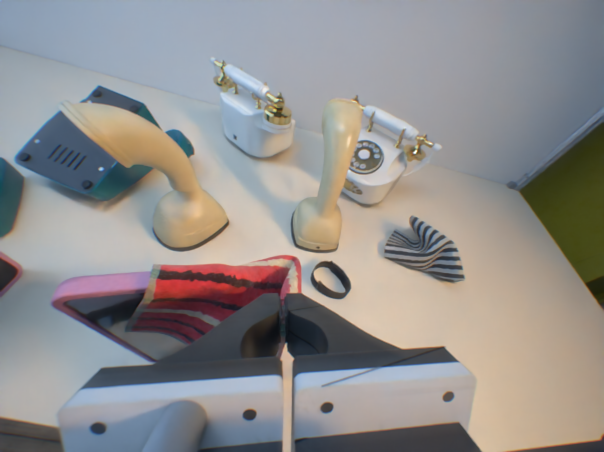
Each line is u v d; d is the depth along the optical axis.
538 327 0.422
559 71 0.516
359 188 0.489
